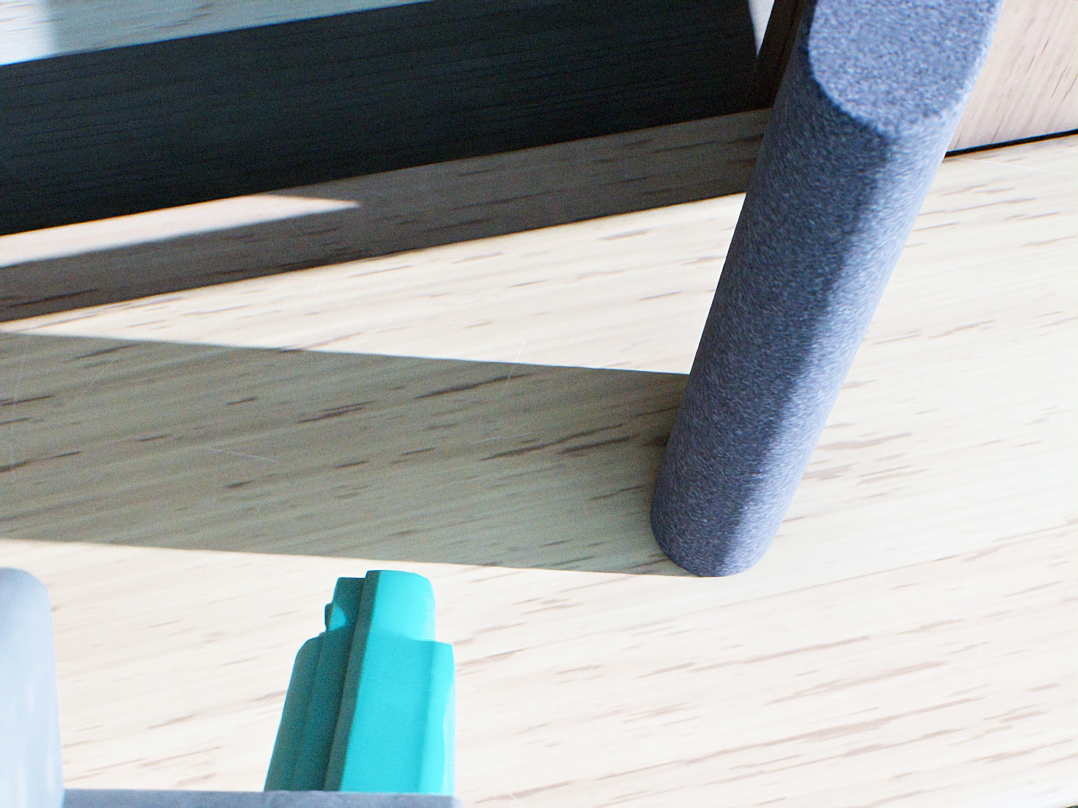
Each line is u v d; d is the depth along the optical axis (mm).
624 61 504
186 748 366
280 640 374
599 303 403
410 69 486
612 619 384
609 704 379
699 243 410
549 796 372
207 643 372
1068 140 429
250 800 195
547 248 405
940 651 390
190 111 478
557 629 382
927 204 419
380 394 391
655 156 453
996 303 414
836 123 273
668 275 407
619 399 397
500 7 477
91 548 375
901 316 411
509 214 444
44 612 180
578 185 449
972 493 401
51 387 383
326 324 394
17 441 379
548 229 407
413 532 384
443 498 386
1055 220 422
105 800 194
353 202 440
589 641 382
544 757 374
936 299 413
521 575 384
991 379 409
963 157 424
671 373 400
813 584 391
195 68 467
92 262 429
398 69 485
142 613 372
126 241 431
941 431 404
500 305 400
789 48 468
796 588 390
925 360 408
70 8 389
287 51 470
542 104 509
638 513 391
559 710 377
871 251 296
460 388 394
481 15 478
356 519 383
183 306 391
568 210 447
